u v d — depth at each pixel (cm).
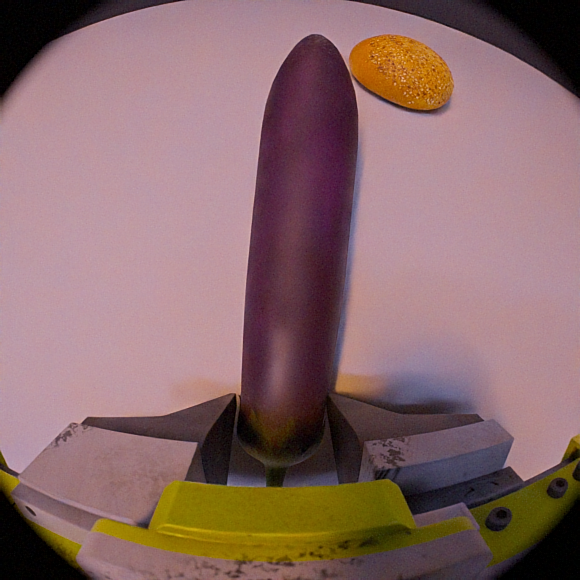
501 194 16.7
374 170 16.5
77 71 18.4
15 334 13.9
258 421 10.2
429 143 17.1
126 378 13.9
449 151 17.1
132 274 14.9
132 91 17.5
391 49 14.6
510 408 14.2
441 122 17.6
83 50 19.2
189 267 15.1
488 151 17.4
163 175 16.0
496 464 5.7
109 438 6.0
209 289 14.9
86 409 13.5
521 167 17.3
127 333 14.4
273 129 12.5
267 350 10.5
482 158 17.2
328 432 13.8
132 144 16.5
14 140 16.8
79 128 16.8
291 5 20.3
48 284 14.6
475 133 17.6
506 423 14.0
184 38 18.9
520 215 16.5
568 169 17.9
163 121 16.8
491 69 19.8
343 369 14.4
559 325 15.2
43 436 12.9
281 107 12.5
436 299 15.2
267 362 10.5
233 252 15.3
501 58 20.7
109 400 13.7
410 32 20.1
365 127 17.1
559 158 18.1
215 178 16.1
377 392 14.3
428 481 5.6
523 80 20.1
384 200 16.1
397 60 14.6
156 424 7.5
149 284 14.9
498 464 5.7
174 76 17.8
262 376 10.4
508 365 14.6
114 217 15.5
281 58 18.2
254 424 10.1
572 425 13.9
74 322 14.3
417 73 14.7
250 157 16.4
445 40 20.3
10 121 17.4
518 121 18.4
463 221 16.1
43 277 14.7
